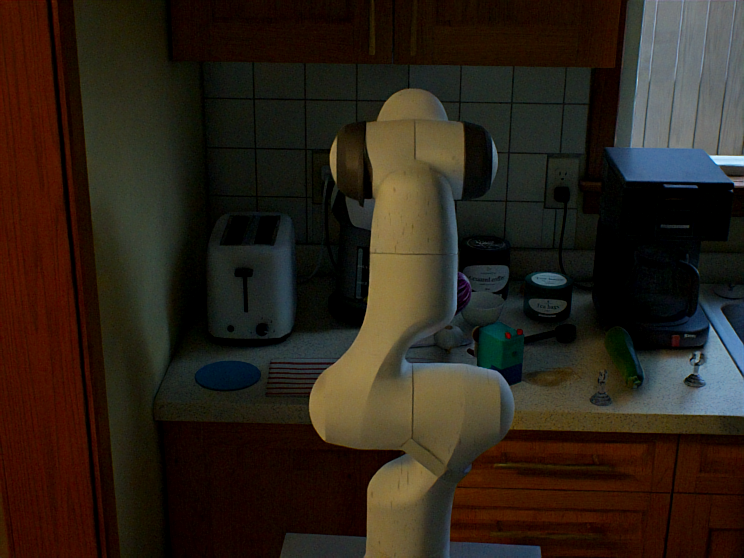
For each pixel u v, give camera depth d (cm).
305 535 174.8
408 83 237.1
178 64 213.5
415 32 197.6
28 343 151.5
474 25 201.2
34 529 162.4
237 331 216.6
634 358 205.3
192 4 201.6
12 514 161.6
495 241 238.8
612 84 234.5
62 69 138.3
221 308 215.2
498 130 240.0
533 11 200.3
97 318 154.8
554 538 203.9
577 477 204.1
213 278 214.1
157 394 199.1
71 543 163.0
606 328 221.5
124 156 173.9
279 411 196.5
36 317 150.1
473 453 141.4
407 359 212.5
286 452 205.4
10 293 149.0
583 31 200.7
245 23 202.5
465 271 236.7
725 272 248.1
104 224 163.1
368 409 138.5
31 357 152.3
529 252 248.1
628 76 239.7
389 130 146.9
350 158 145.8
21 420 155.9
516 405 196.3
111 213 166.9
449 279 139.8
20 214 144.9
